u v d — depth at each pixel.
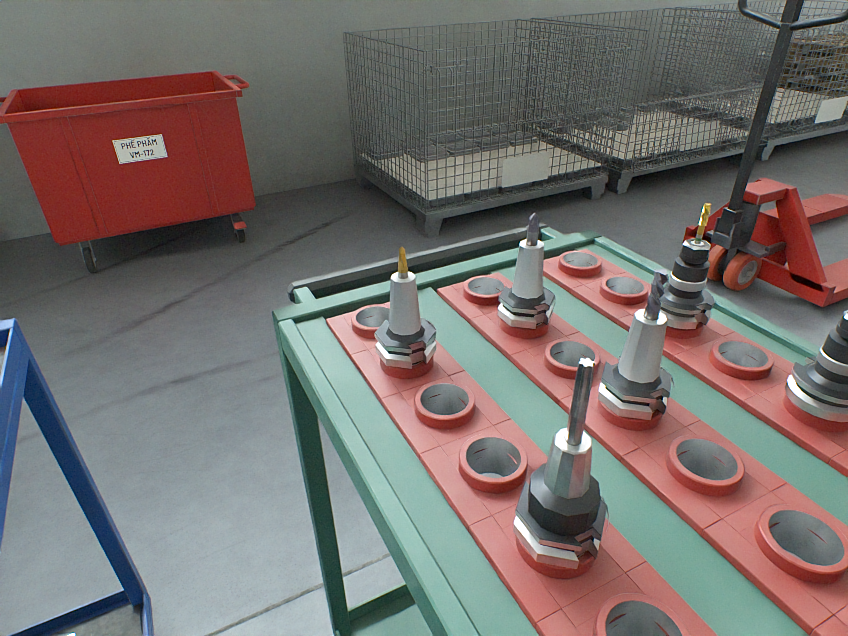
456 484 0.451
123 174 2.488
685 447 0.474
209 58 3.053
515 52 3.709
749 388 0.542
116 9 2.773
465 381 0.561
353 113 3.421
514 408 0.538
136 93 2.872
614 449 0.480
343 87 3.448
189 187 2.638
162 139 2.491
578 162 3.286
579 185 3.199
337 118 3.522
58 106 2.752
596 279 0.732
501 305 0.634
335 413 0.526
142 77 2.869
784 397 0.524
